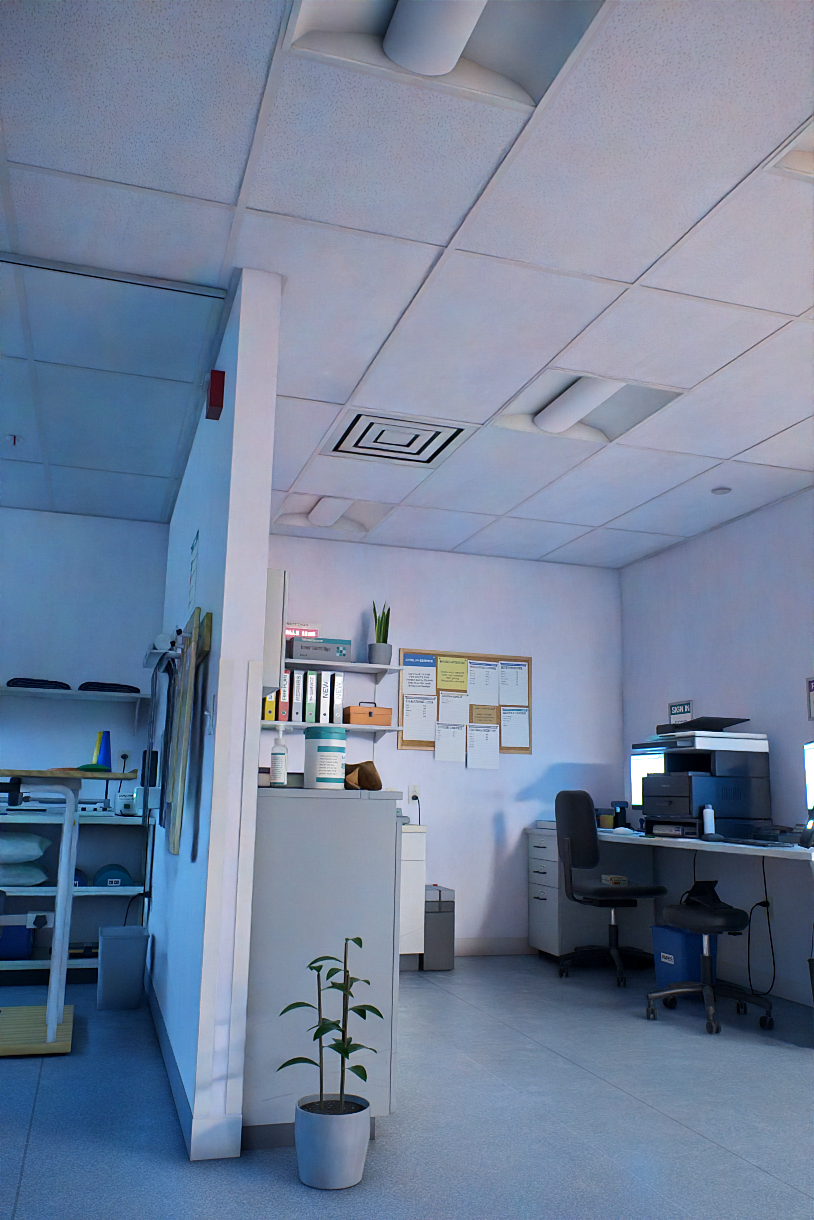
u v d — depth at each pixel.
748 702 5.211
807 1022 4.248
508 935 5.955
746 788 4.845
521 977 5.169
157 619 5.654
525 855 6.077
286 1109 2.608
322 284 3.040
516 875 6.037
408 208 2.639
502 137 2.347
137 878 5.379
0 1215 2.136
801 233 2.708
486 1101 3.026
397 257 2.879
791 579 4.958
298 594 5.931
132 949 4.219
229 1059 2.549
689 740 4.857
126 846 5.391
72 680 5.457
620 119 2.275
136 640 5.598
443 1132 2.736
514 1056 3.567
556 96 2.199
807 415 3.964
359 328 3.320
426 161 2.442
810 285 2.977
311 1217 2.163
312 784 2.803
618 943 5.698
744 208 2.601
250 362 2.903
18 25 2.037
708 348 3.404
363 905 2.763
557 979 5.136
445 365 3.586
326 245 2.825
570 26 2.033
